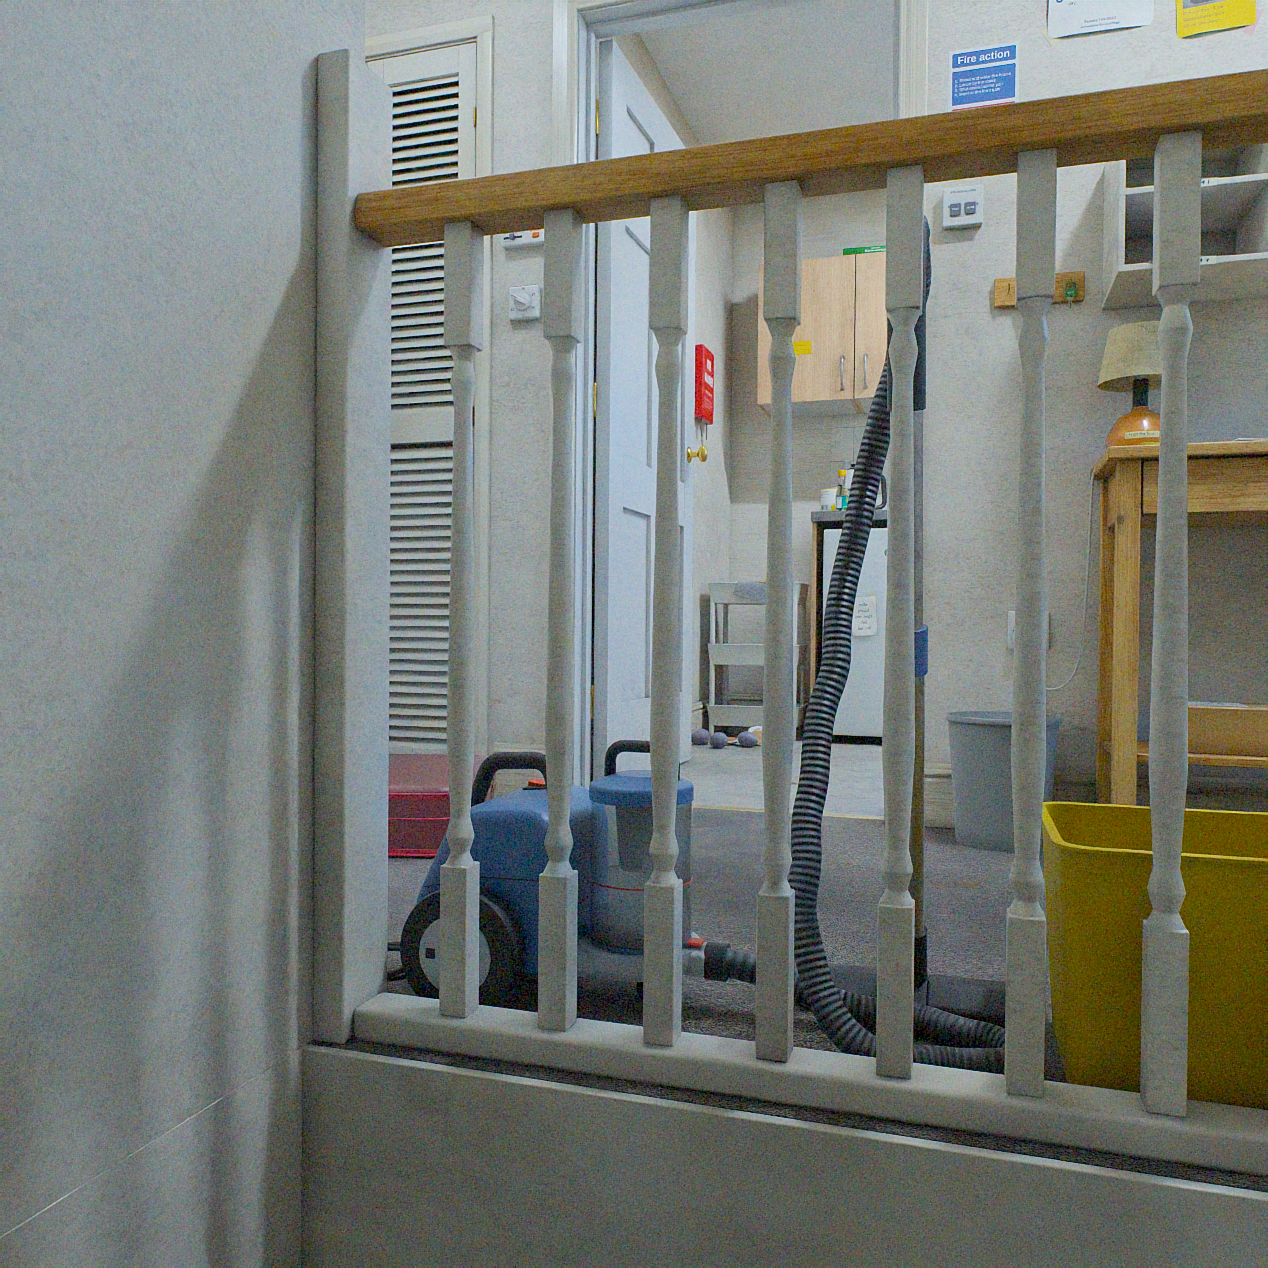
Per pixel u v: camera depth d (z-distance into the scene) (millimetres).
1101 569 2172
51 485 785
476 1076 1028
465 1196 1032
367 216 1090
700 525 4219
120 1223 857
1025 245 906
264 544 1024
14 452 755
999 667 2300
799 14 3253
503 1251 1020
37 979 779
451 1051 1072
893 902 948
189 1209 933
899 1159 902
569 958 1054
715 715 4183
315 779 1101
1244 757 1904
